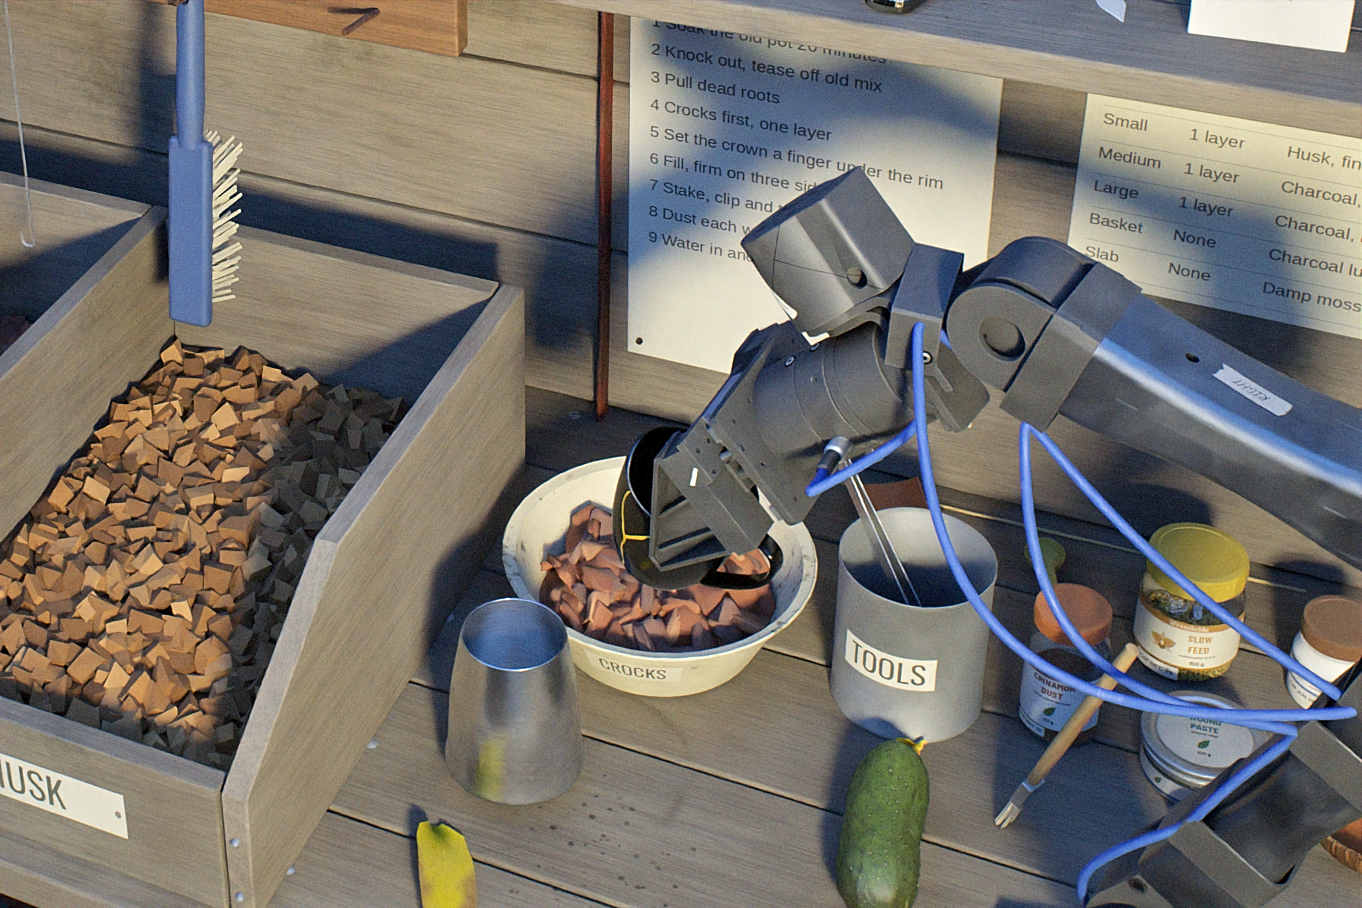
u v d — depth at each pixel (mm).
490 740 1456
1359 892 1400
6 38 1993
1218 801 1141
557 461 1813
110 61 1950
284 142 1902
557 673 1447
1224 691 1555
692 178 1731
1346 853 1388
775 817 1476
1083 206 1596
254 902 1414
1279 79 1331
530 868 1449
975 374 1137
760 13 1448
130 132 1974
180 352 1818
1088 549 1690
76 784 1441
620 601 1590
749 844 1458
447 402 1577
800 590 1564
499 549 1723
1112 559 1679
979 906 1405
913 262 1175
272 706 1400
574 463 1810
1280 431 1053
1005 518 1725
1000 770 1502
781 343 1277
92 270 1738
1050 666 1083
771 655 1608
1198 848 1162
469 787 1481
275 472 1676
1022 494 1121
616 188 1771
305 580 1435
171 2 1662
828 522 1731
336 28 1605
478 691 1450
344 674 1486
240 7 1635
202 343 1837
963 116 1608
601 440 1834
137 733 1480
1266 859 1138
